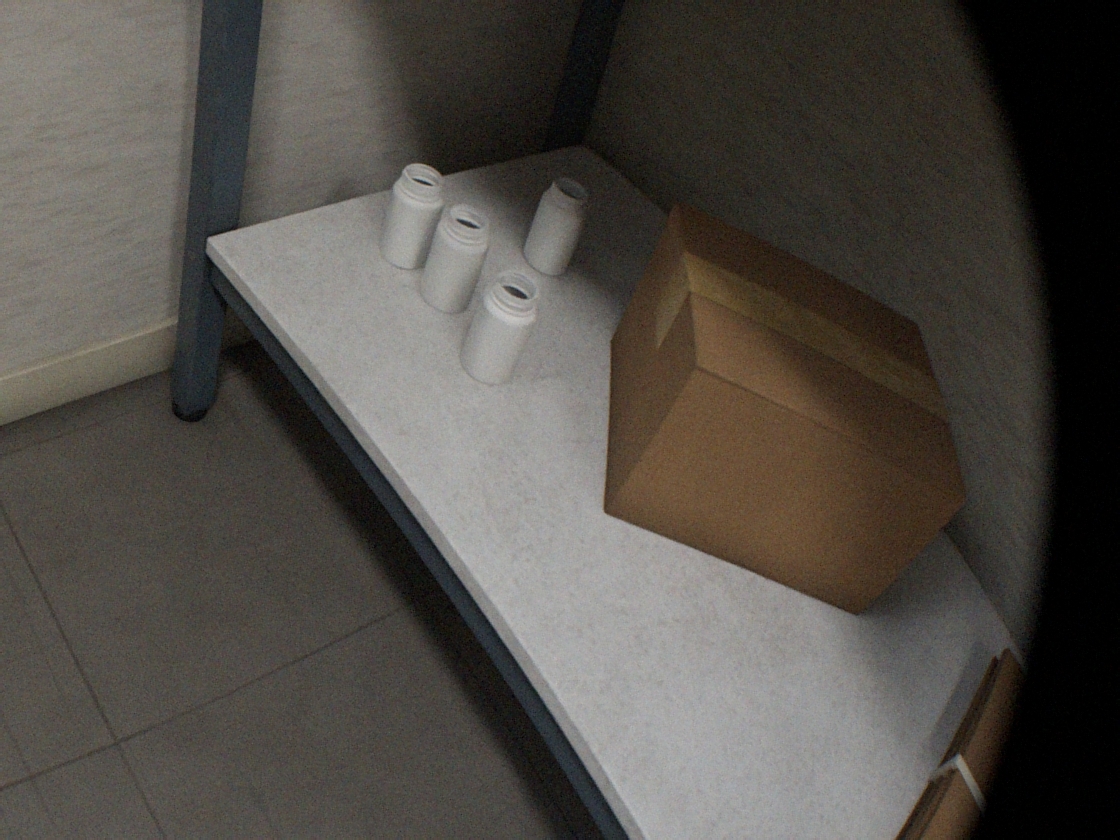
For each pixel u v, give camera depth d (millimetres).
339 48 798
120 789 726
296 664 793
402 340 697
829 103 587
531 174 856
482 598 553
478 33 846
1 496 925
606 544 563
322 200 946
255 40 649
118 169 810
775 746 443
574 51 829
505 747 720
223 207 767
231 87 675
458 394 658
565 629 524
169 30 719
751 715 462
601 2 761
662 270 575
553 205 704
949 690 431
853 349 464
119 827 704
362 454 668
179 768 735
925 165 495
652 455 522
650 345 568
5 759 747
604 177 860
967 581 491
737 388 450
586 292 734
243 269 754
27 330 914
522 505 590
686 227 547
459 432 634
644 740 466
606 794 459
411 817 689
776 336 473
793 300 497
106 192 825
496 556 564
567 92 865
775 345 467
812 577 500
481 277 746
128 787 727
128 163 810
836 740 434
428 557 619
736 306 491
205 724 761
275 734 750
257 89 801
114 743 753
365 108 869
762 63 652
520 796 688
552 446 622
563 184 712
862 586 474
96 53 711
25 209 803
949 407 533
